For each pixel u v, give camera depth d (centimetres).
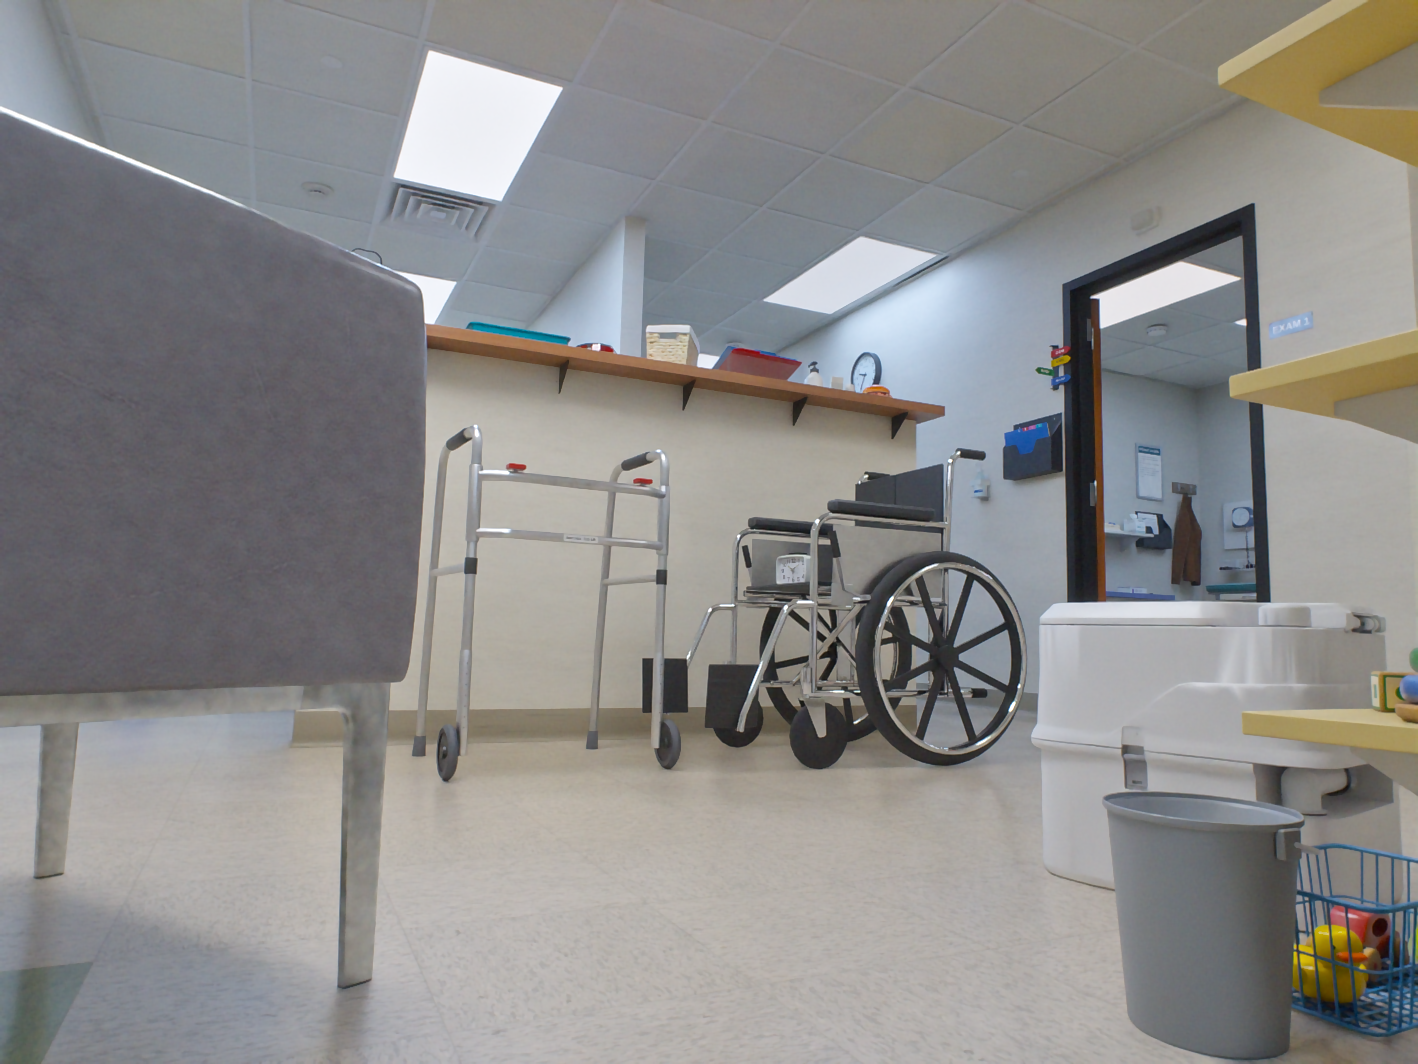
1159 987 82.8
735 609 294.5
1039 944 108.5
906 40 350.4
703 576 325.0
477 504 222.6
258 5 340.1
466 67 373.2
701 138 423.3
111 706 73.0
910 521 267.5
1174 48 351.0
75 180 70.8
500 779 217.8
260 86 391.4
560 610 302.0
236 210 81.9
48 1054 74.8
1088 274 450.9
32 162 68.4
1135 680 132.7
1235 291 588.3
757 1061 76.8
